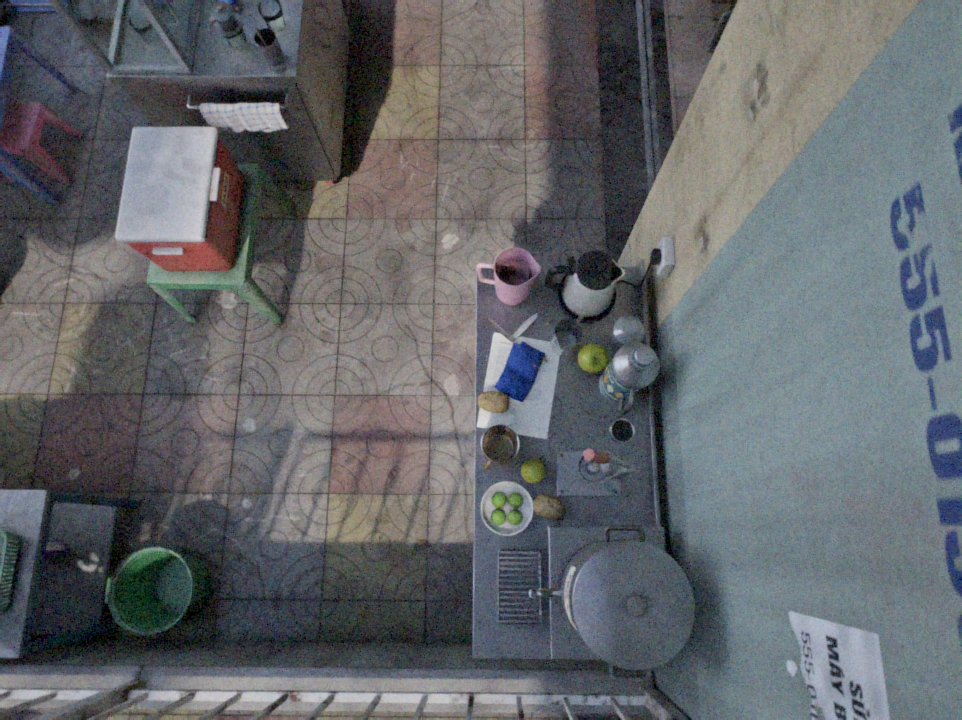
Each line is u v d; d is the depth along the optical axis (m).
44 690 1.961
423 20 3.272
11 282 2.939
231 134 2.563
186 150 2.276
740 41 1.352
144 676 2.055
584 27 3.250
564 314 2.091
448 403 2.774
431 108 3.142
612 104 3.135
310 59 2.401
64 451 2.742
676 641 1.385
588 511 1.934
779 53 1.167
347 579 2.597
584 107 3.133
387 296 2.900
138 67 2.208
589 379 2.036
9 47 2.779
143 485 2.702
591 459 1.474
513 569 1.873
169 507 2.677
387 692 1.959
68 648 2.384
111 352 2.850
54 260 2.964
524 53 3.215
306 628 2.553
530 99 3.148
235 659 2.199
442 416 2.760
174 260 2.379
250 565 2.615
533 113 3.128
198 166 2.260
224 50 2.245
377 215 3.002
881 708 0.852
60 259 2.965
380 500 2.674
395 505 2.668
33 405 2.794
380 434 2.743
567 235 2.964
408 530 2.642
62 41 3.267
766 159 1.221
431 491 2.681
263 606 2.575
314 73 2.455
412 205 3.012
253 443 2.740
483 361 2.055
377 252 2.955
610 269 1.895
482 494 1.950
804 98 1.072
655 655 1.378
